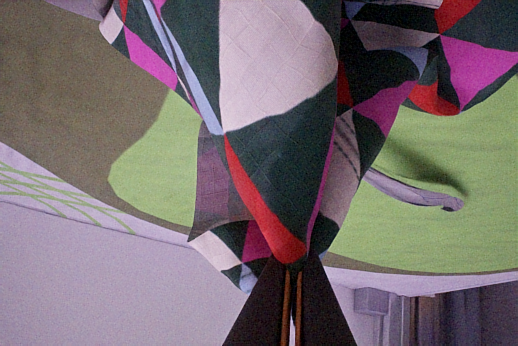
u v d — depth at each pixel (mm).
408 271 566
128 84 272
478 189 331
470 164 299
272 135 99
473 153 286
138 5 158
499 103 236
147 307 577
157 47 163
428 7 175
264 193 104
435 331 1136
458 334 1139
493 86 200
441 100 201
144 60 179
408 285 634
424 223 409
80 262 562
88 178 430
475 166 300
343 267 597
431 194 295
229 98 102
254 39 93
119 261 582
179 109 289
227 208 160
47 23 230
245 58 96
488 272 521
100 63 256
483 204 353
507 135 261
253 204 109
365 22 191
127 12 170
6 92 301
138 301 575
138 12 161
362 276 627
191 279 612
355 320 694
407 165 313
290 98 95
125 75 263
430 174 320
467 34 182
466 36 183
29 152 392
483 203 351
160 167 380
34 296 529
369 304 669
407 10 179
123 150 360
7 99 310
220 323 608
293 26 91
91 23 226
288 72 94
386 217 409
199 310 602
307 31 91
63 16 223
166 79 175
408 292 675
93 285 560
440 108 196
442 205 318
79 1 191
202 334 594
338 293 697
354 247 508
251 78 96
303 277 103
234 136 106
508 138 264
